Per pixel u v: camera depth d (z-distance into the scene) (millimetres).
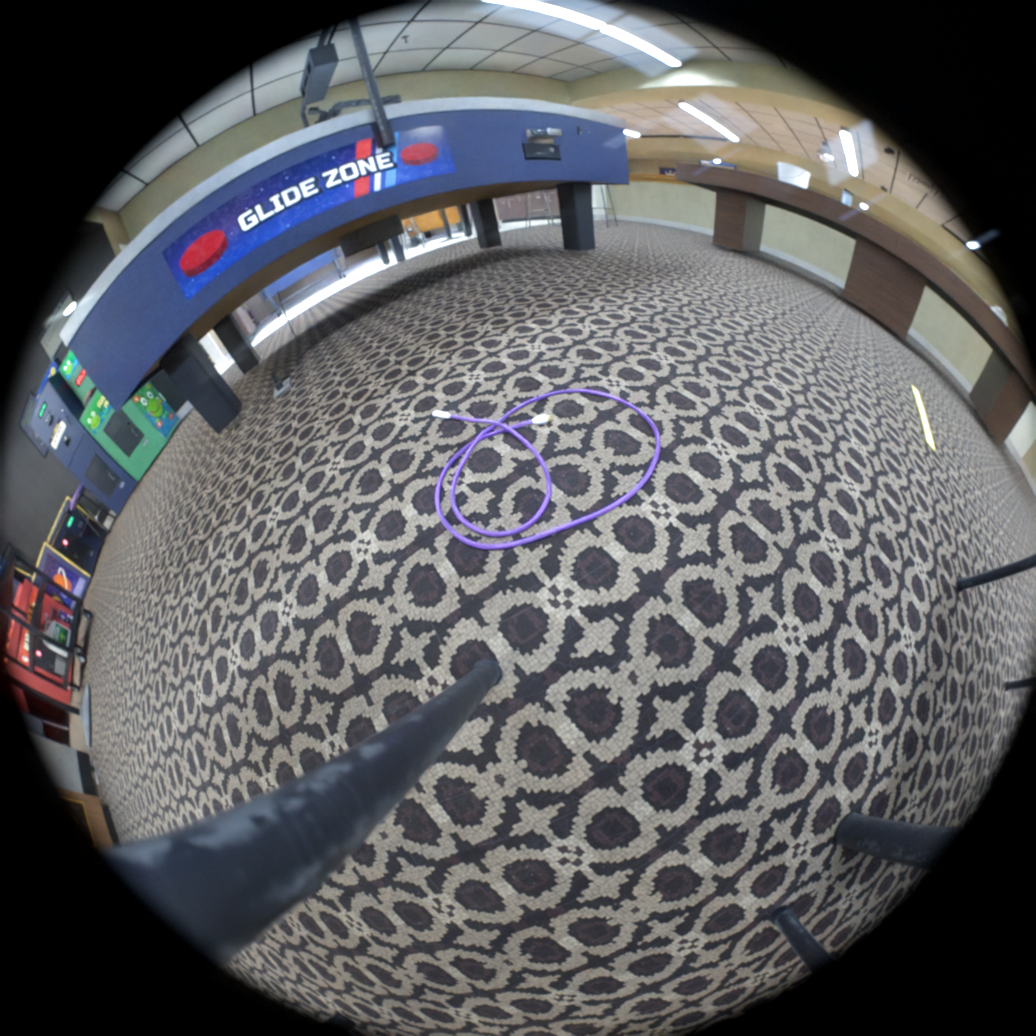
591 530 307
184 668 273
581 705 222
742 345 481
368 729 228
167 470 849
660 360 460
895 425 311
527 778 194
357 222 544
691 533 286
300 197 318
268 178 205
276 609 312
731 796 148
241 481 501
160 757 165
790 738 158
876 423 322
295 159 205
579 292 709
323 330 1091
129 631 339
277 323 2530
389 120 236
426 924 101
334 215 426
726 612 238
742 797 144
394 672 257
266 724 229
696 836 135
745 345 481
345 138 230
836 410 351
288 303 4803
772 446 328
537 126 409
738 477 311
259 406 735
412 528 343
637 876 124
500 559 306
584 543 301
